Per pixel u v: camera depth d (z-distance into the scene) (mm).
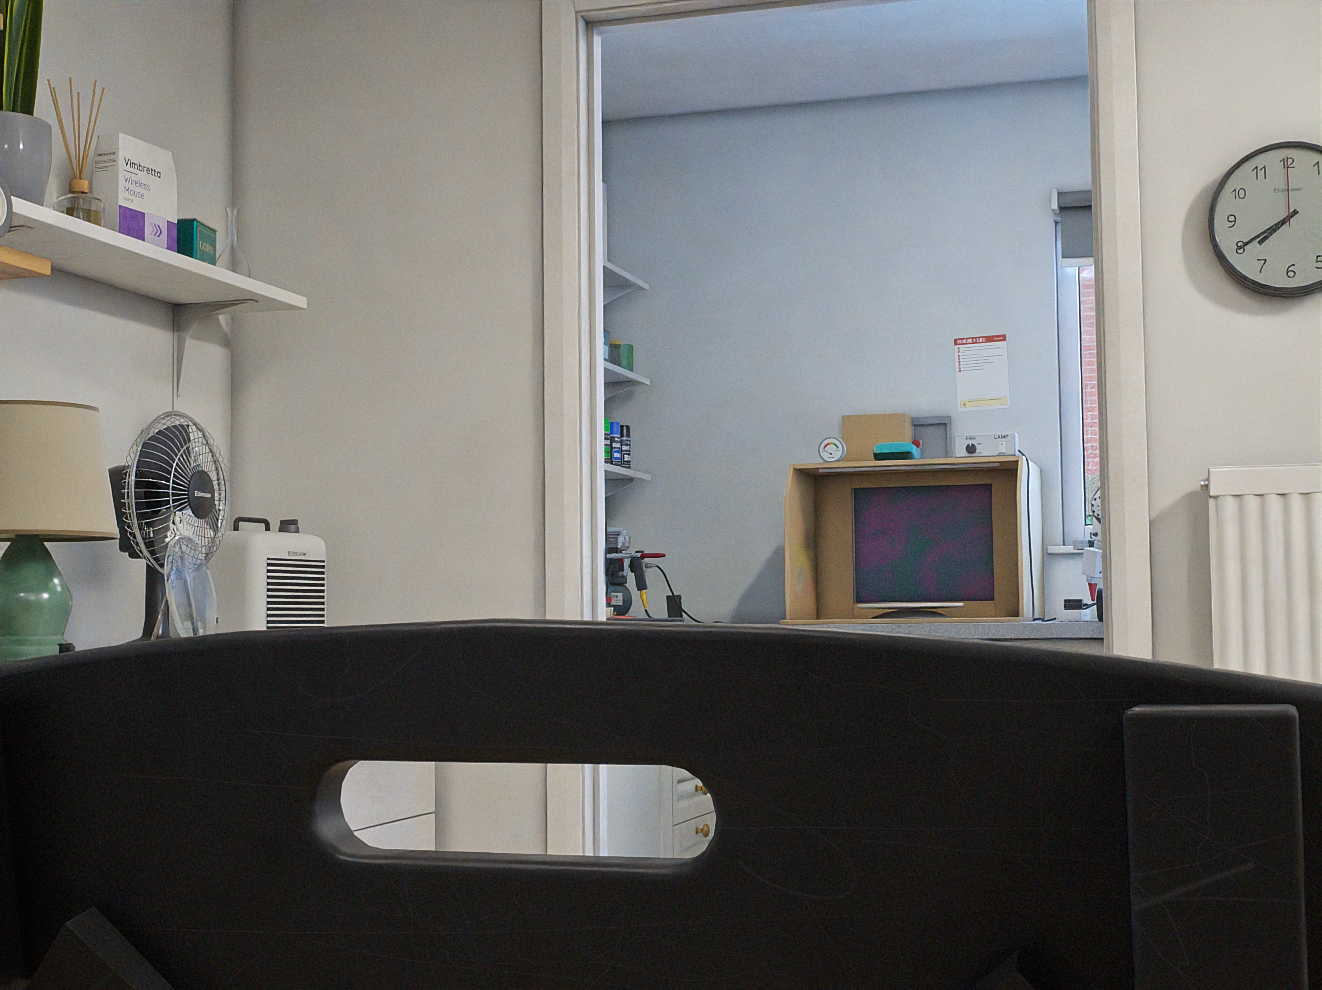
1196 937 384
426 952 458
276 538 3303
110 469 3016
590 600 3395
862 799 421
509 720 444
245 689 469
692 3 3380
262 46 3627
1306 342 3027
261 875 472
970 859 416
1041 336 5336
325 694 461
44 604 2623
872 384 5470
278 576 3295
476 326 3456
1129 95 3123
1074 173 5338
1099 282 3175
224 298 3356
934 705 415
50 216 2731
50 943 501
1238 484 2956
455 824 3404
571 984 446
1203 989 384
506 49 3475
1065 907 412
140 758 483
